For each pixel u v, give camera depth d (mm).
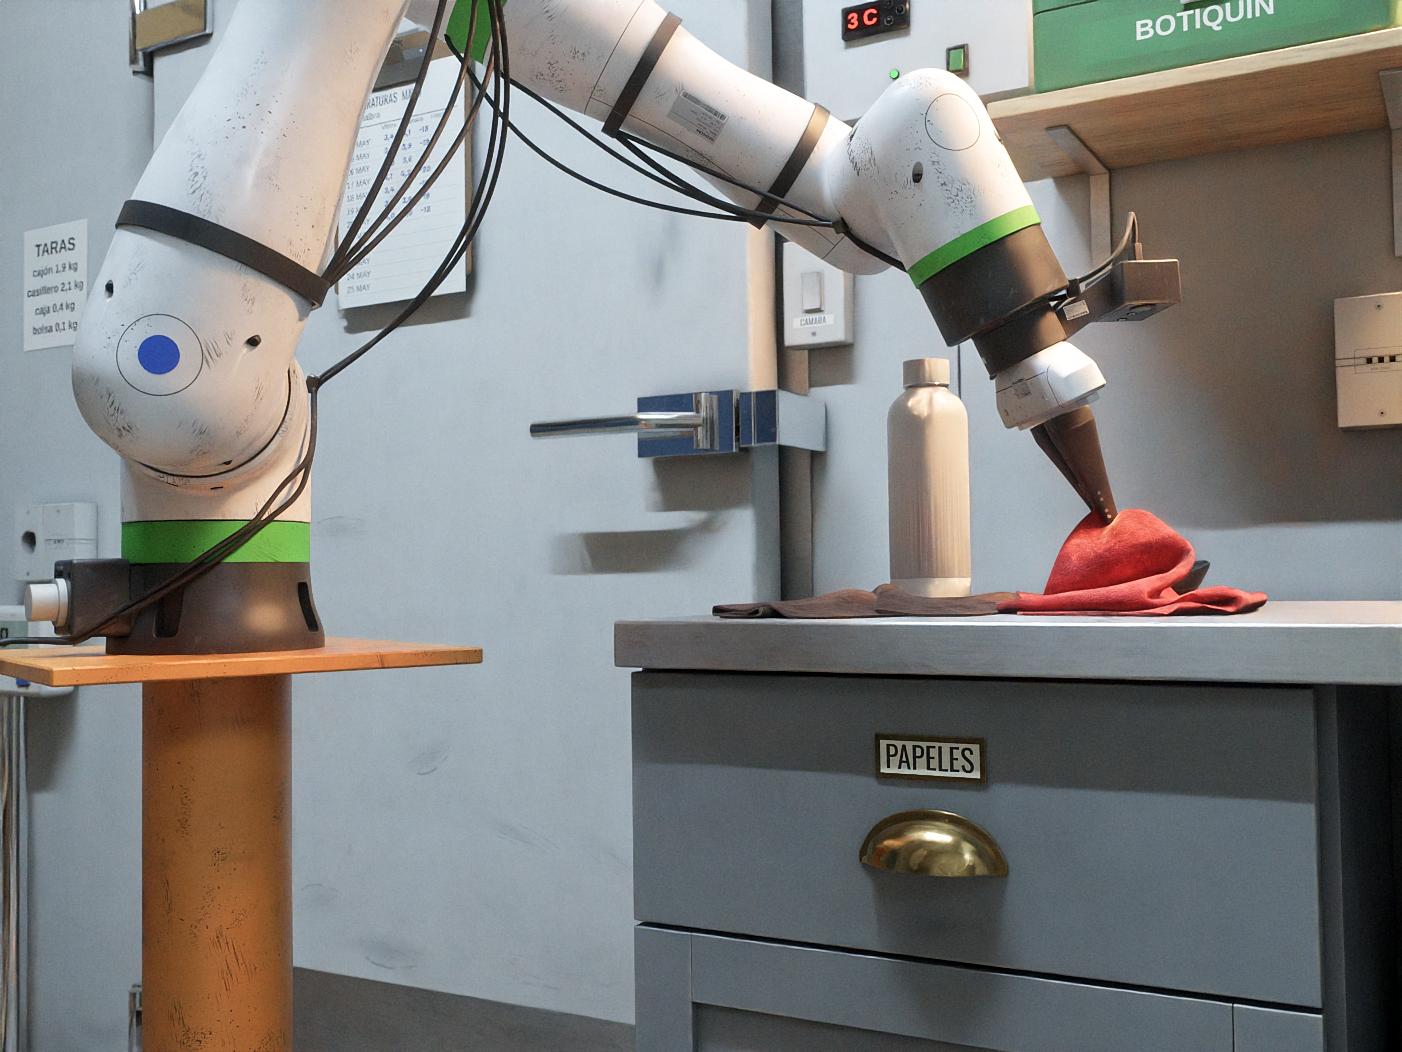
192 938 984
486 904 1684
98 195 2205
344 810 1801
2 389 2313
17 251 2303
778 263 1603
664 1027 1021
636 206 1603
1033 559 1452
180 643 967
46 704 2237
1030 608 1010
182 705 990
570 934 1623
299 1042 1828
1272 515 1338
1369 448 1298
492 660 1689
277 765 1024
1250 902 826
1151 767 855
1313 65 1134
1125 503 1407
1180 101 1217
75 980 2185
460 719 1711
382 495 1782
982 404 1483
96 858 2168
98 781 2170
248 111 836
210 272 820
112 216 2187
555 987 1632
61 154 2253
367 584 1791
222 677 902
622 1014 1585
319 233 868
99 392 815
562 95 1106
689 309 1564
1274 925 819
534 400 1668
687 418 1492
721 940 1000
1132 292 1021
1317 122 1280
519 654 1669
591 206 1634
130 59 2019
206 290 820
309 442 1034
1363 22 1113
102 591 970
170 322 814
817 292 1544
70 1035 2188
